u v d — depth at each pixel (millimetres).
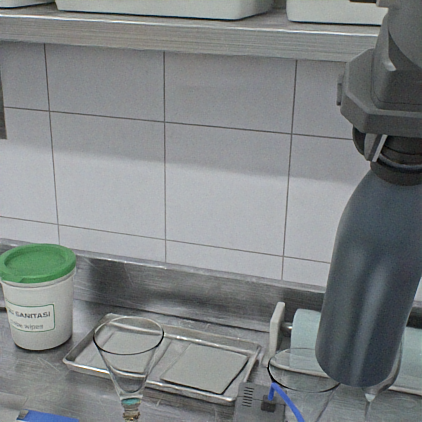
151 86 985
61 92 1031
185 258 1077
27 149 1087
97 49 988
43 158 1084
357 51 635
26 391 894
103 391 898
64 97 1033
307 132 943
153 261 1078
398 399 897
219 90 958
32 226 1141
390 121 418
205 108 974
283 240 1016
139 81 988
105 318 1048
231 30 662
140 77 985
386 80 388
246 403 546
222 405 876
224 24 672
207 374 934
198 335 1013
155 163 1030
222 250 1052
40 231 1140
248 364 965
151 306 1094
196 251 1067
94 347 996
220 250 1053
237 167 993
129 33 693
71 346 999
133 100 1002
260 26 662
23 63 1031
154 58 968
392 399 897
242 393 552
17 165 1104
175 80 971
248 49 664
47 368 945
